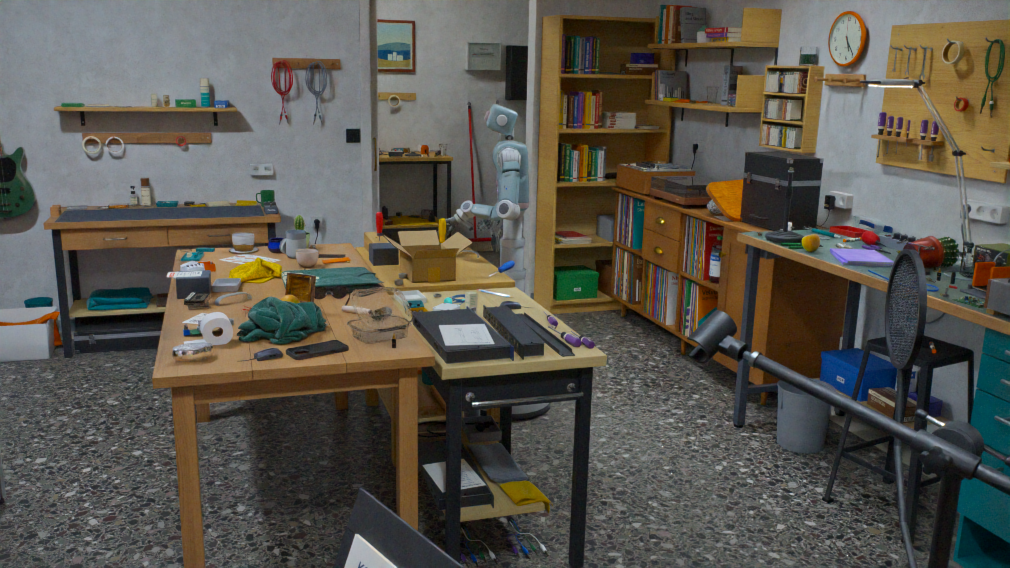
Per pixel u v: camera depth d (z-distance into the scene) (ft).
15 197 16.295
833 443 12.957
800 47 14.948
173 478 11.442
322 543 9.977
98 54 16.481
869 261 10.841
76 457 11.981
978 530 9.477
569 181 18.940
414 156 23.736
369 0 17.655
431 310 10.448
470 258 12.978
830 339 14.139
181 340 8.713
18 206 16.321
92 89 16.588
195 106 16.857
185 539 8.236
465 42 25.075
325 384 8.351
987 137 11.292
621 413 13.909
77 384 14.642
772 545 10.138
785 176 13.608
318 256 11.940
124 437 12.643
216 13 16.915
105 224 15.477
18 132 16.389
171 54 16.849
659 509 10.909
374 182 18.707
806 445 12.552
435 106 25.246
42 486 11.156
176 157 17.303
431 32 24.728
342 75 17.873
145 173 17.203
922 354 10.170
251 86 17.408
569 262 20.254
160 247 17.605
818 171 13.714
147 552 9.720
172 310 9.741
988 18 11.301
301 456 12.157
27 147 16.491
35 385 14.557
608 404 14.269
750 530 10.458
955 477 2.952
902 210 12.904
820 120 14.551
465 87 25.375
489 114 12.903
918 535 10.426
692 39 17.351
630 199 18.342
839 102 14.085
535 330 9.713
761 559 9.843
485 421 11.173
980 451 2.912
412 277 11.428
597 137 19.744
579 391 9.110
